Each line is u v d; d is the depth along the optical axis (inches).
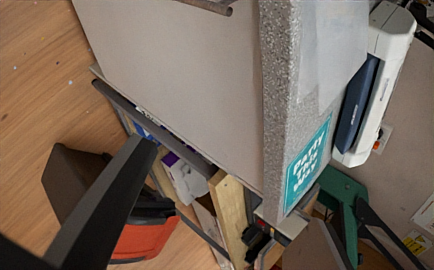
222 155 27.06
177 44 20.06
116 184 2.33
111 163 2.56
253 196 35.18
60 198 40.20
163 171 58.40
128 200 2.27
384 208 49.53
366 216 45.40
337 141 23.71
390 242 53.17
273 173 18.66
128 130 47.17
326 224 3.65
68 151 44.27
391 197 46.31
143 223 39.01
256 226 44.10
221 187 30.56
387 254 45.69
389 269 56.14
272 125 15.35
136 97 34.59
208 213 75.51
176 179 58.02
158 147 53.74
